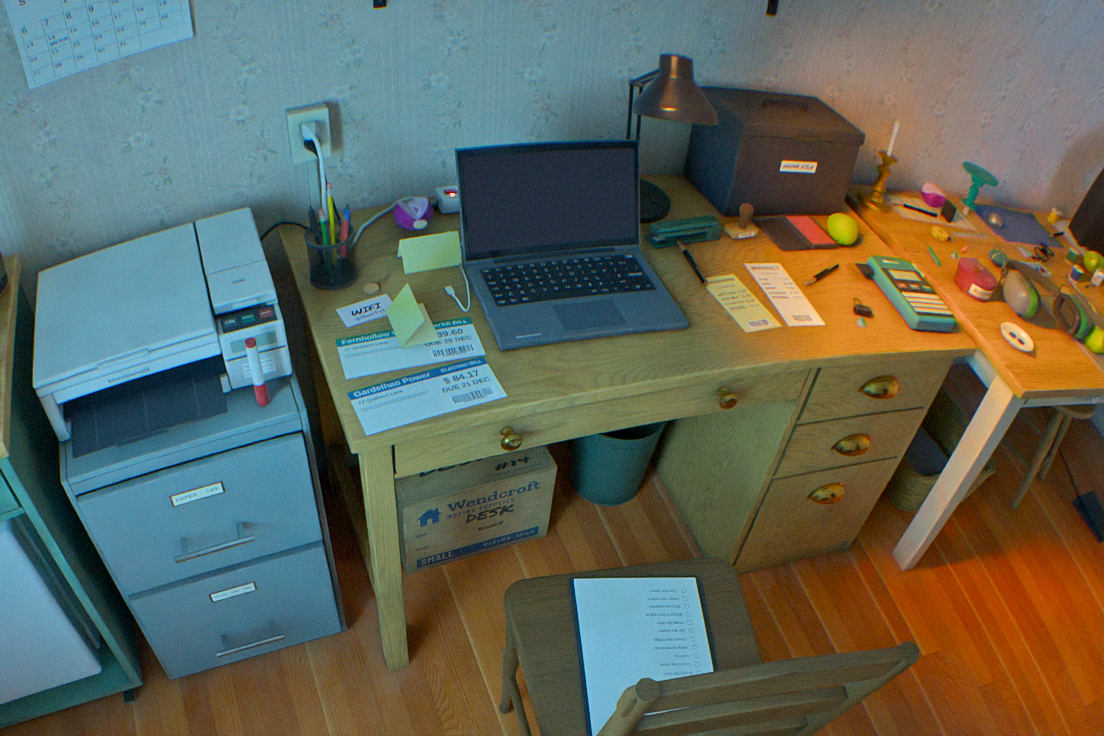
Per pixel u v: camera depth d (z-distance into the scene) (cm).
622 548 206.5
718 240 145.9
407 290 131.2
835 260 145.6
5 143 109.7
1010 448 204.6
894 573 204.5
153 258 130.3
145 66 107.1
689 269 141.4
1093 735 186.0
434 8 112.0
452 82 129.3
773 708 105.4
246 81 117.7
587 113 141.6
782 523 184.1
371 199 150.6
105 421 126.0
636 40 124.9
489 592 201.5
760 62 131.2
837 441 160.3
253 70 115.9
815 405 148.0
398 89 128.3
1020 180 164.7
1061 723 187.4
